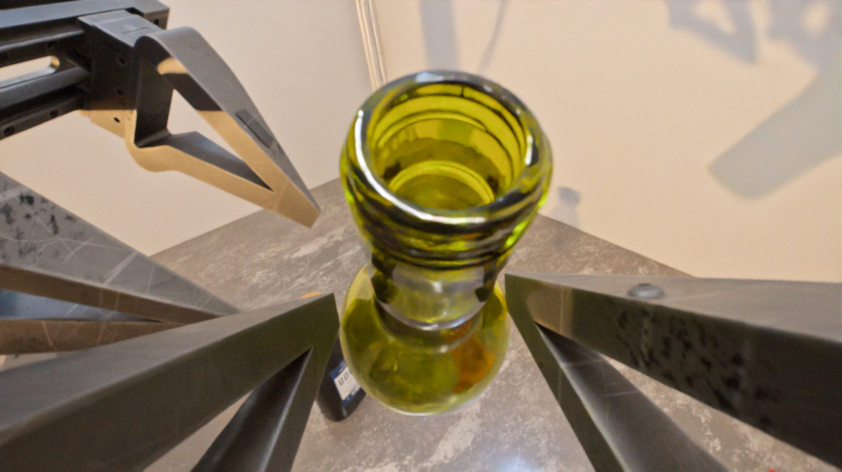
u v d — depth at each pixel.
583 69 0.482
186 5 0.594
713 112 0.394
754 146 0.380
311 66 0.749
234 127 0.129
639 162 0.478
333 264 0.604
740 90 0.369
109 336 0.088
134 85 0.127
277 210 0.145
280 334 0.066
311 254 0.635
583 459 0.328
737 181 0.405
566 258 0.548
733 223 0.426
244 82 0.685
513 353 0.425
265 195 0.142
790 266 0.401
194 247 0.700
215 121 0.129
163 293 0.084
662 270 0.505
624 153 0.489
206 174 0.142
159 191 0.665
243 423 0.065
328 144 0.834
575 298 0.061
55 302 0.086
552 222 0.627
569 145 0.547
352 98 0.829
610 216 0.546
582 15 0.454
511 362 0.416
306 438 0.373
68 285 0.073
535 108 0.565
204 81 0.124
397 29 0.734
